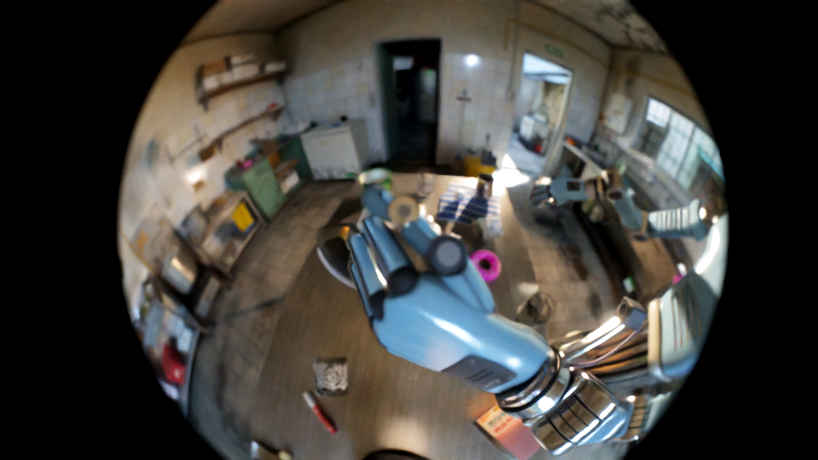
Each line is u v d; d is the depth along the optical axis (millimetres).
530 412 52
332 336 346
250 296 1063
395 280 80
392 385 276
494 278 455
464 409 231
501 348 71
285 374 244
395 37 1324
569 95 1479
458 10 950
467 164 2231
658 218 181
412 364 314
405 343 83
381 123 2347
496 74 1565
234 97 911
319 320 371
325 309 396
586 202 1686
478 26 1093
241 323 851
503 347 72
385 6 935
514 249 545
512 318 382
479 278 89
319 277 464
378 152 2681
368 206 97
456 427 199
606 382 152
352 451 135
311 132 1837
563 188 369
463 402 244
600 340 62
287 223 1781
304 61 1434
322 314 385
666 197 536
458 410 230
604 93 1124
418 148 3304
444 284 85
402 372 299
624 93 713
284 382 227
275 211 1808
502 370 69
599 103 1290
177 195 508
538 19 750
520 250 541
